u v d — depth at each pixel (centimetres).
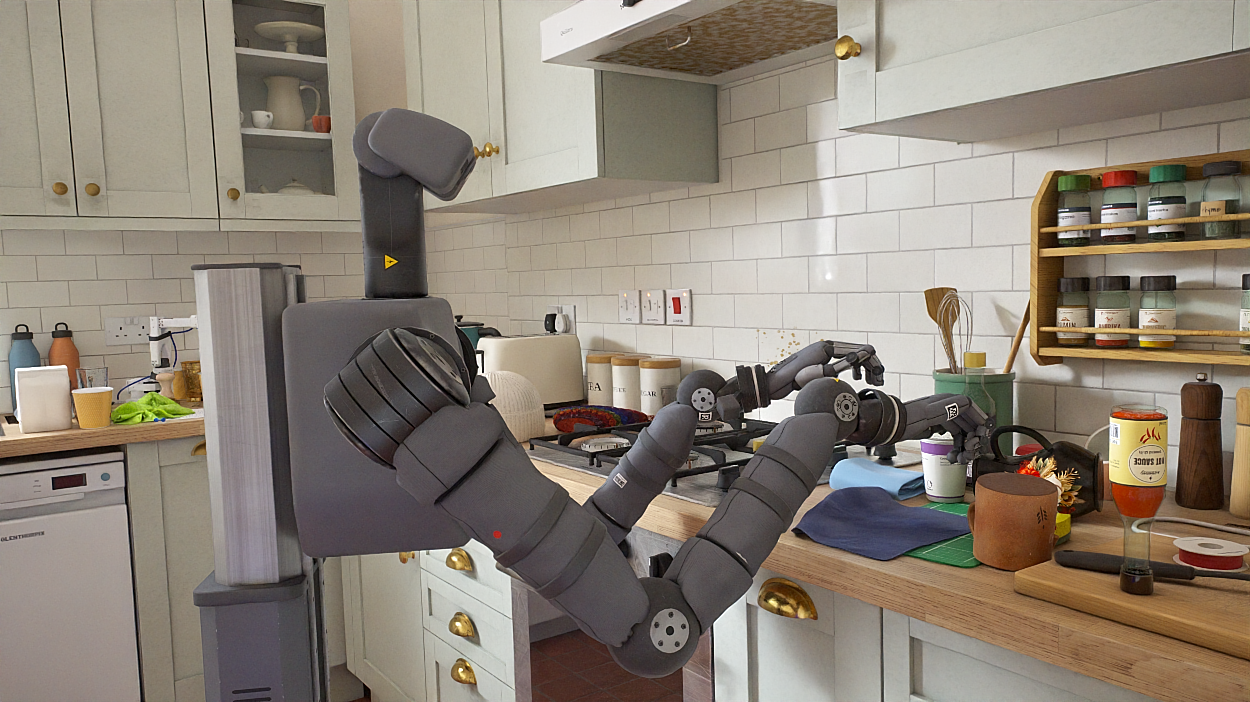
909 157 168.2
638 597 87.2
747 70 192.7
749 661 127.8
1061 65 111.6
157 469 241.7
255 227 276.8
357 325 93.3
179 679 248.3
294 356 92.8
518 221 285.0
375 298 104.1
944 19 124.8
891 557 106.8
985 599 93.2
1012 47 116.4
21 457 233.4
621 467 128.3
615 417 200.8
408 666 232.5
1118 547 102.4
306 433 93.5
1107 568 93.4
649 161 199.3
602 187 212.9
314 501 94.5
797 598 117.2
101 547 235.4
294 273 107.5
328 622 269.9
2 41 239.6
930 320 167.2
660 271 229.7
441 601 212.9
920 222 167.4
